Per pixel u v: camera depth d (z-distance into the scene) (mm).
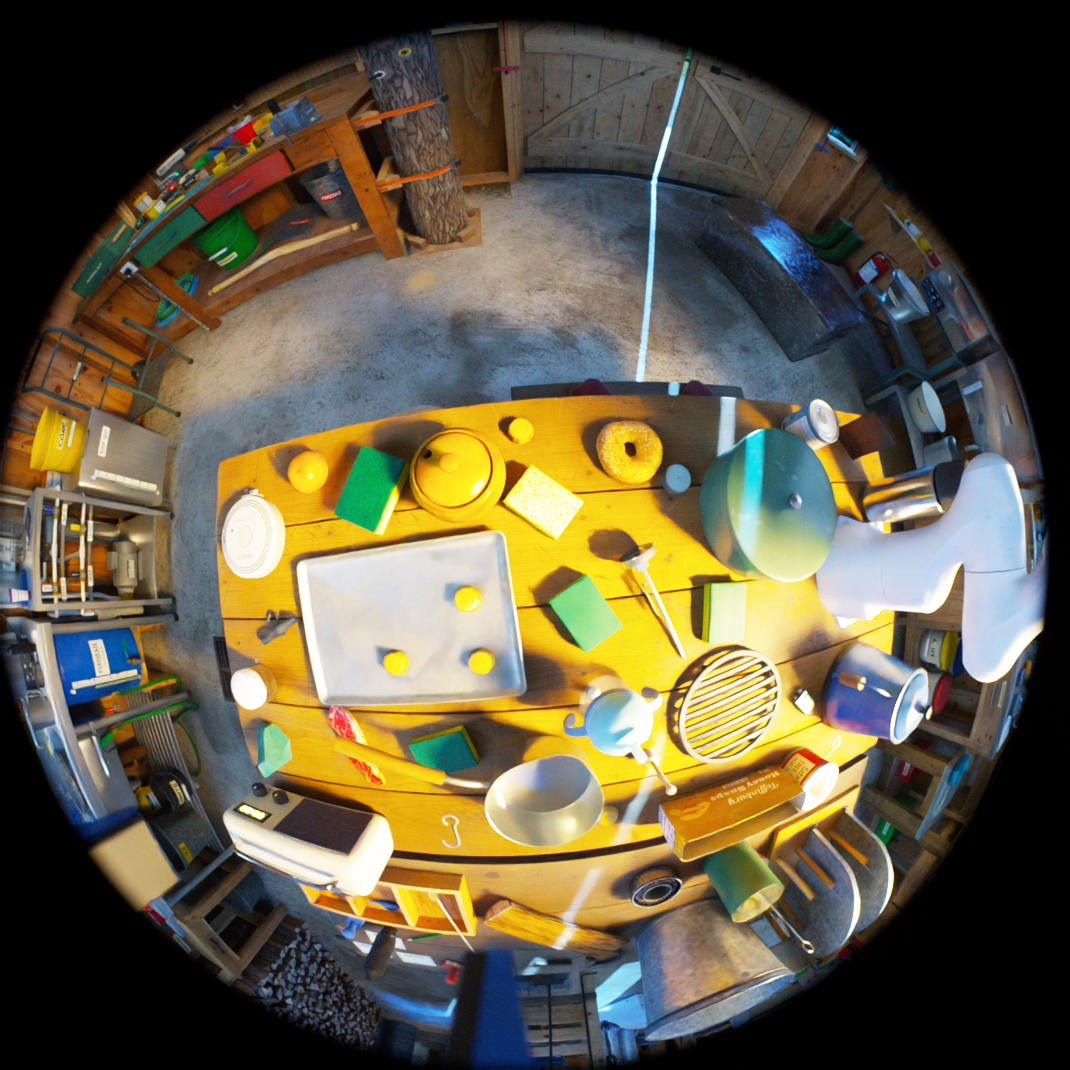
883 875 202
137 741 1042
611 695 387
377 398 1282
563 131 1009
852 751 447
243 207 1008
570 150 1146
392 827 468
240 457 508
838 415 484
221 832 1195
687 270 1286
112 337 856
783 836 452
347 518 462
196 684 1244
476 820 467
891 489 383
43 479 548
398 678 478
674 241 1298
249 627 492
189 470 1301
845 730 396
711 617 452
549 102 793
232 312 1351
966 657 162
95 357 795
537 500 466
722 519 418
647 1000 246
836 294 911
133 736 1082
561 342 1275
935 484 281
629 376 1261
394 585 485
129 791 608
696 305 1274
